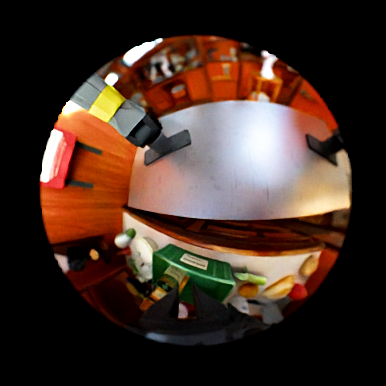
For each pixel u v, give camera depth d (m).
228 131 0.201
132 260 0.294
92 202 0.199
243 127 0.189
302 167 0.125
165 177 0.242
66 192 0.092
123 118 0.080
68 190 0.100
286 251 0.116
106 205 0.265
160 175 0.249
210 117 0.224
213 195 0.195
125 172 0.351
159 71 0.705
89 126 0.120
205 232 0.277
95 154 0.185
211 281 0.189
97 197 0.221
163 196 0.236
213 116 0.221
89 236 0.166
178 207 0.218
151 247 0.208
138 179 0.282
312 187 0.108
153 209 0.243
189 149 0.229
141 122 0.117
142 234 0.295
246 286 0.142
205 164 0.210
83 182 0.148
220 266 0.169
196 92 1.135
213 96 1.172
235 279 0.172
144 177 0.272
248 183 0.174
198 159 0.217
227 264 0.179
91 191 0.193
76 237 0.109
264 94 0.680
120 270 0.254
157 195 0.243
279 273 0.126
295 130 0.130
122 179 0.341
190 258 0.190
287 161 0.143
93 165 0.188
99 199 0.231
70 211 0.105
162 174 0.247
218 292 0.149
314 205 0.101
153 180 0.255
